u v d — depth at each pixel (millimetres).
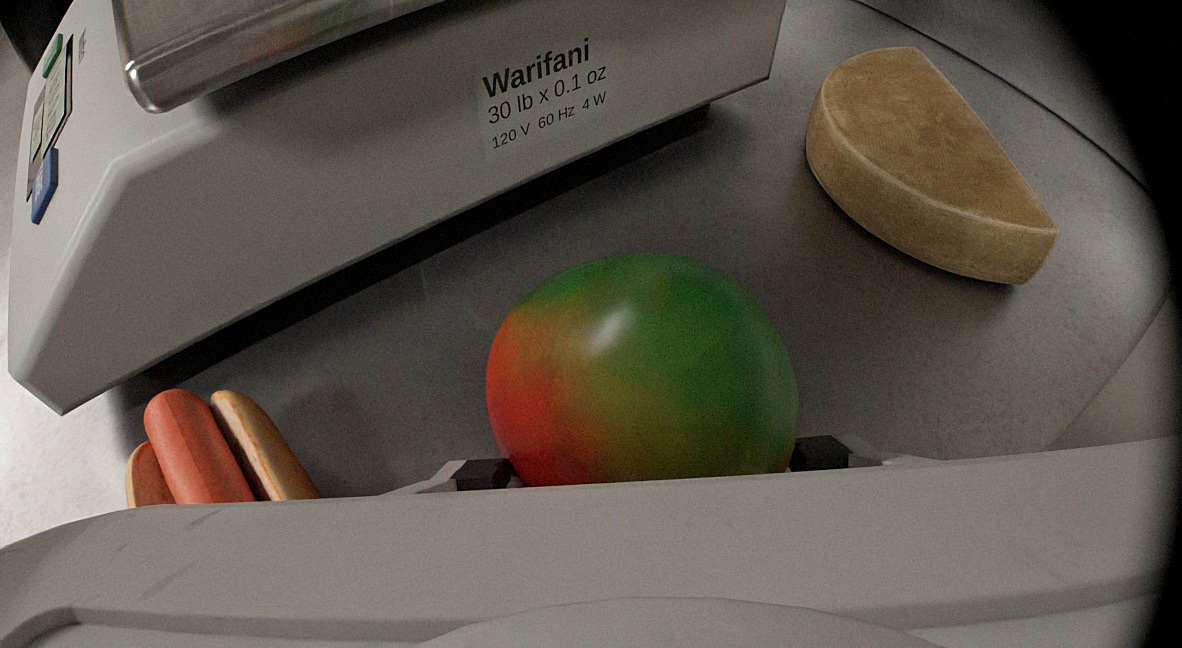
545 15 179
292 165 172
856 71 239
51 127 205
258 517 87
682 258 109
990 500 61
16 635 58
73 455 198
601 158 259
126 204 152
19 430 207
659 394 98
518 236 236
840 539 59
